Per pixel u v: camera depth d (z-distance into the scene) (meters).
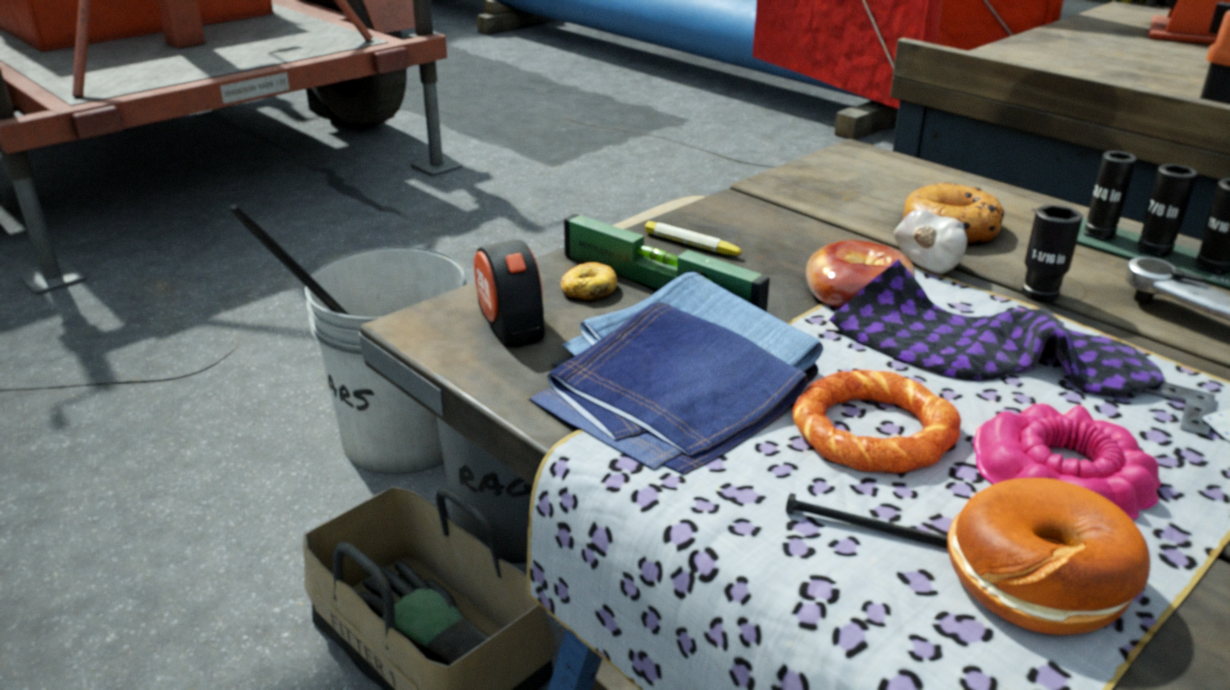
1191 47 1.511
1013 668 0.560
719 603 0.623
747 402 0.765
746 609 0.611
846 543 0.648
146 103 2.666
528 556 0.764
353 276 2.048
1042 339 0.812
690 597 0.639
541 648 1.500
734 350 0.797
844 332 0.879
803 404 0.753
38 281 2.708
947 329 0.874
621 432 0.739
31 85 2.742
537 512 0.739
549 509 0.728
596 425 0.750
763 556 0.633
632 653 0.696
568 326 0.900
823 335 0.883
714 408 0.757
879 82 1.604
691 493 0.689
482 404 0.792
